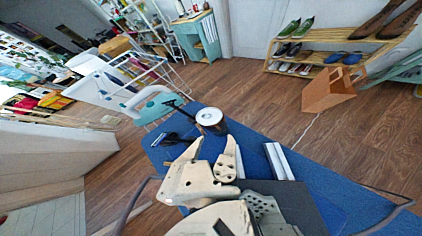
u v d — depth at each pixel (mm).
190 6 1518
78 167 1214
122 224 54
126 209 62
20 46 2602
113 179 1232
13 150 792
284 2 933
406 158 676
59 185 1172
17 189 959
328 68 843
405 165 661
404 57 822
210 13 1375
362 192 165
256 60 1730
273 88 1303
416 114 781
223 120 171
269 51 1179
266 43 1429
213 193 62
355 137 809
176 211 875
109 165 1372
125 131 1677
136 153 1354
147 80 2406
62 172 1129
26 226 1215
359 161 729
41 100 2832
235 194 63
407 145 706
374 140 768
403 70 735
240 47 1731
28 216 1287
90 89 1544
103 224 983
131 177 1178
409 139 719
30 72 2937
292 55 1091
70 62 1712
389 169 670
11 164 814
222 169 77
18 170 868
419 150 679
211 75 1866
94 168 1419
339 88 794
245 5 1191
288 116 1051
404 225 139
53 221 1152
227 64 1917
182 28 1539
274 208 149
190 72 2152
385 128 787
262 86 1374
